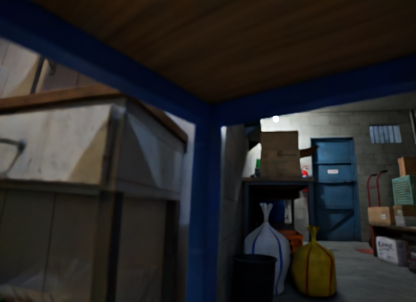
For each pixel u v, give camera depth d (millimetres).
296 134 2099
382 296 1424
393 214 2375
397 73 261
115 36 261
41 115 386
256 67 315
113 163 345
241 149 2081
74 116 365
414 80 250
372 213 2809
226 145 1302
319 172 4649
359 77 288
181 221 598
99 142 340
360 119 4604
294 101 338
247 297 1177
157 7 220
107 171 339
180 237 588
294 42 260
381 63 274
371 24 221
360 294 1462
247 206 2063
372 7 201
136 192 394
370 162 4359
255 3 210
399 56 264
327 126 4735
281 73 325
